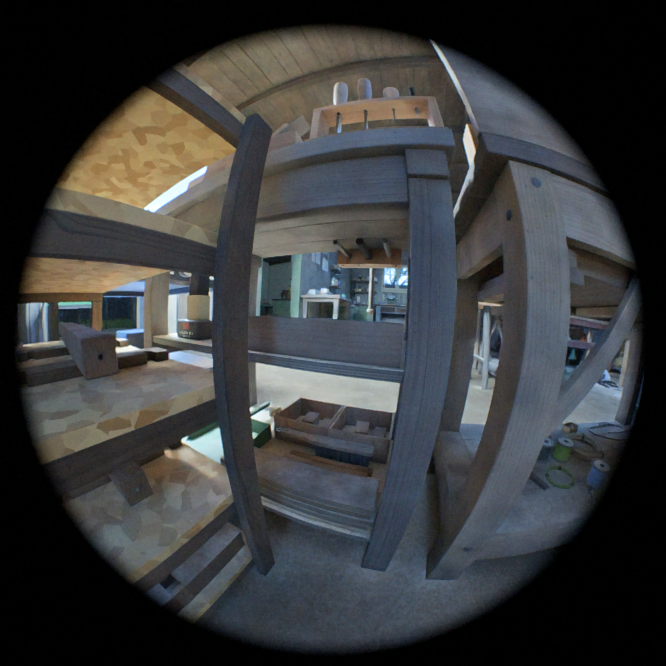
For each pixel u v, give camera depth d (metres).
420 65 0.699
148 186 0.284
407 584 0.263
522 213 0.183
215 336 0.227
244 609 0.186
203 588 0.170
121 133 0.121
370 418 0.777
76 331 0.171
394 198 0.254
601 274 0.176
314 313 3.941
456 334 0.615
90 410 0.112
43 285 0.203
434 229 0.238
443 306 0.245
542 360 0.194
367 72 0.876
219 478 0.283
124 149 0.156
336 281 4.600
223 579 0.205
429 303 0.251
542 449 0.377
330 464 0.552
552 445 0.359
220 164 0.337
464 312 0.600
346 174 0.271
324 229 0.589
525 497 0.277
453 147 0.195
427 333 0.255
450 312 0.243
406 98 0.217
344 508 0.349
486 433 0.278
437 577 0.256
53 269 0.146
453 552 0.245
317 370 0.315
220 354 0.227
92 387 0.153
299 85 1.032
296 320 0.330
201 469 0.293
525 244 0.189
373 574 0.304
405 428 0.274
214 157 0.258
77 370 0.163
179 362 0.316
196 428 0.208
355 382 1.857
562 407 0.206
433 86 0.957
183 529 0.166
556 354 0.185
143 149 0.178
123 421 0.125
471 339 0.599
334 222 0.537
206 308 0.480
